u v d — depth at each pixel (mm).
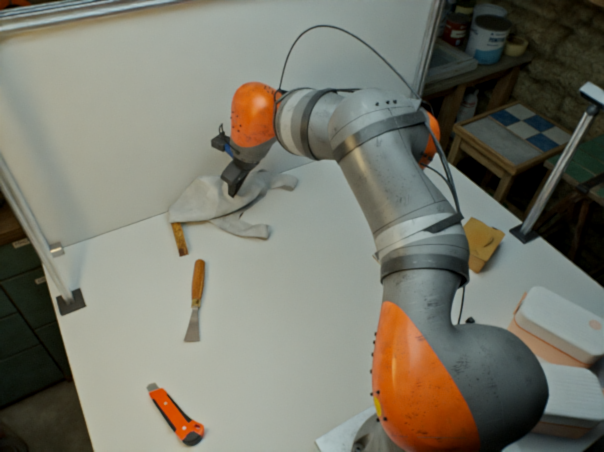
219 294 1204
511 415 580
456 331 628
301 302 1197
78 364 1060
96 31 979
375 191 706
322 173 1549
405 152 707
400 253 679
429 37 1452
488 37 1993
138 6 960
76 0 920
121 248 1297
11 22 866
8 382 1689
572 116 2151
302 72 1323
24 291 1464
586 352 1017
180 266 1262
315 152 912
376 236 727
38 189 1143
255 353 1095
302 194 1475
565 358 1066
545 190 1260
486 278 1272
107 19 974
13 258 1366
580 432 961
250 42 1178
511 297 1232
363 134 701
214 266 1266
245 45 1176
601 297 1243
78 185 1192
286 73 1297
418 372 595
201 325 1140
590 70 1998
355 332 1143
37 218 1193
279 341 1118
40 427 1781
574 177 1686
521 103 2171
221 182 1347
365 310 1187
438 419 577
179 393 1023
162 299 1188
